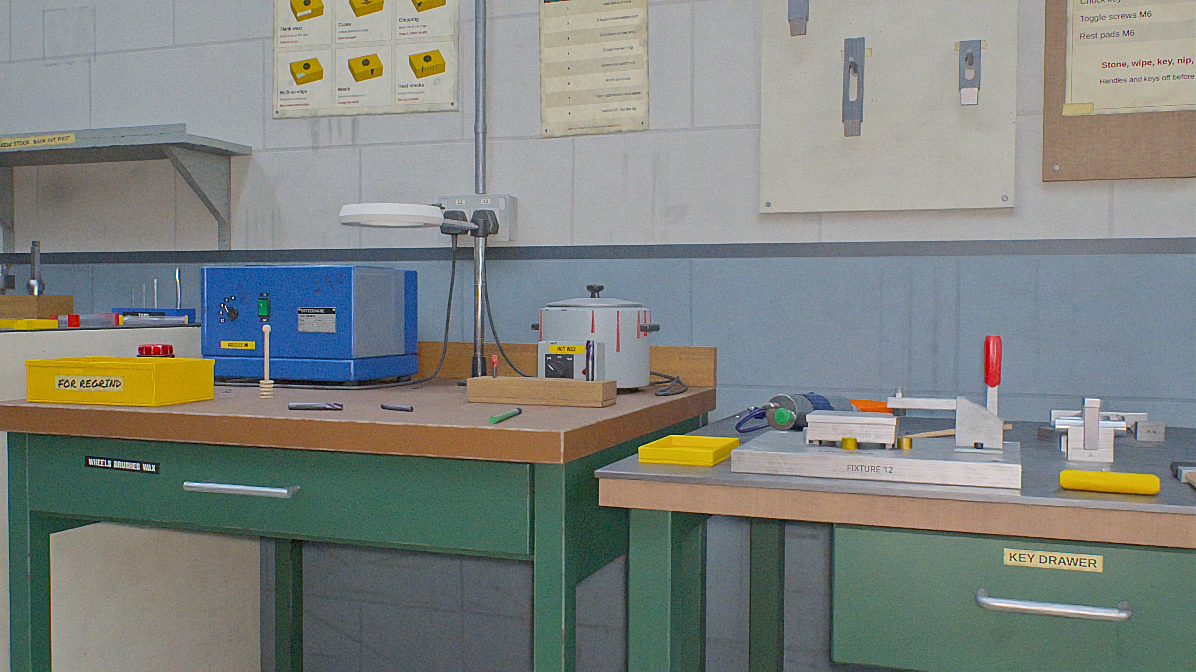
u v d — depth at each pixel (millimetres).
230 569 2210
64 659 1824
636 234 2005
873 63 1839
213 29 2306
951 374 1826
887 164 1837
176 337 2057
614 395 1604
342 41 2198
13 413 1573
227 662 2207
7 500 1715
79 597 1852
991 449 1219
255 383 1977
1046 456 1378
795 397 1541
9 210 2499
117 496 1546
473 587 2139
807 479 1190
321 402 1619
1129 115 1709
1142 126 1703
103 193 2418
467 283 2123
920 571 1140
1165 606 1064
